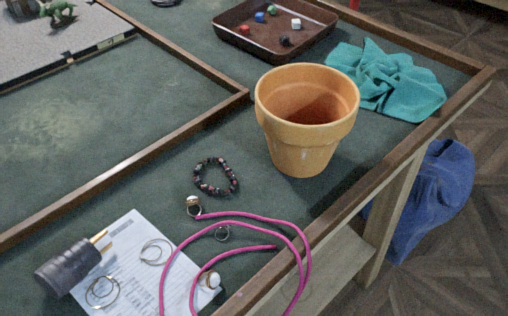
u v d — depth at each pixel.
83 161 0.692
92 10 0.977
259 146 0.718
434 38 2.367
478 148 1.798
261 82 0.624
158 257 0.572
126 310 0.526
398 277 1.398
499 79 2.116
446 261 1.440
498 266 1.430
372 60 0.850
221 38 0.937
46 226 0.608
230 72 0.859
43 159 0.695
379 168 0.656
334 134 0.577
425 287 1.376
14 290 0.544
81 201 0.630
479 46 2.312
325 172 0.679
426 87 0.798
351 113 0.576
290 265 0.552
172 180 0.666
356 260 1.189
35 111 0.774
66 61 0.861
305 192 0.652
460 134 1.854
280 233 0.602
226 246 0.587
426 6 2.605
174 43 0.928
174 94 0.810
